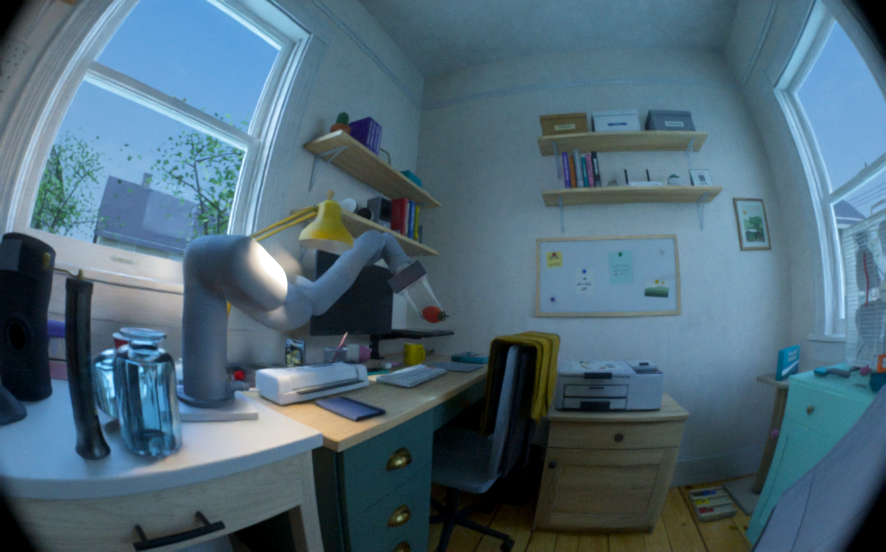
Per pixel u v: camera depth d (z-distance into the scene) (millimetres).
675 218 1347
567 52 1726
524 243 1697
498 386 929
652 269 1370
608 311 1443
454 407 966
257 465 331
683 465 1081
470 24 1610
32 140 199
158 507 180
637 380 984
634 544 732
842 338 442
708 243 1245
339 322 1127
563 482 986
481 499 1306
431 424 813
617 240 1472
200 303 438
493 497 1288
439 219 1940
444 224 1920
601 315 1451
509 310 1677
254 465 327
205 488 254
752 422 941
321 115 1260
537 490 1359
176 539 160
